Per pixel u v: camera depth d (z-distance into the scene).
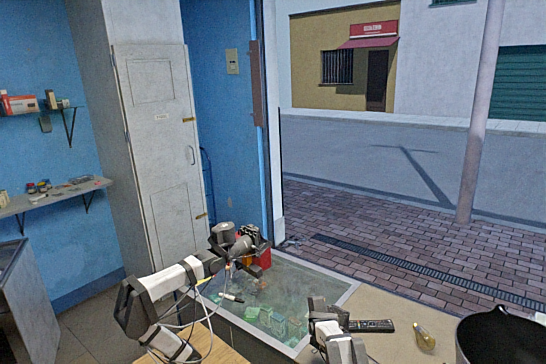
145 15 2.386
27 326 1.925
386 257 3.446
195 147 2.912
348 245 3.723
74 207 2.792
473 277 3.066
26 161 2.461
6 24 2.219
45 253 2.677
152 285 0.864
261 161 3.276
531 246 3.509
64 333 2.614
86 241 2.922
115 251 3.156
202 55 3.311
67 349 2.459
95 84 2.521
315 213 4.532
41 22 2.371
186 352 0.983
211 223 4.065
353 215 4.421
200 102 3.537
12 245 2.124
